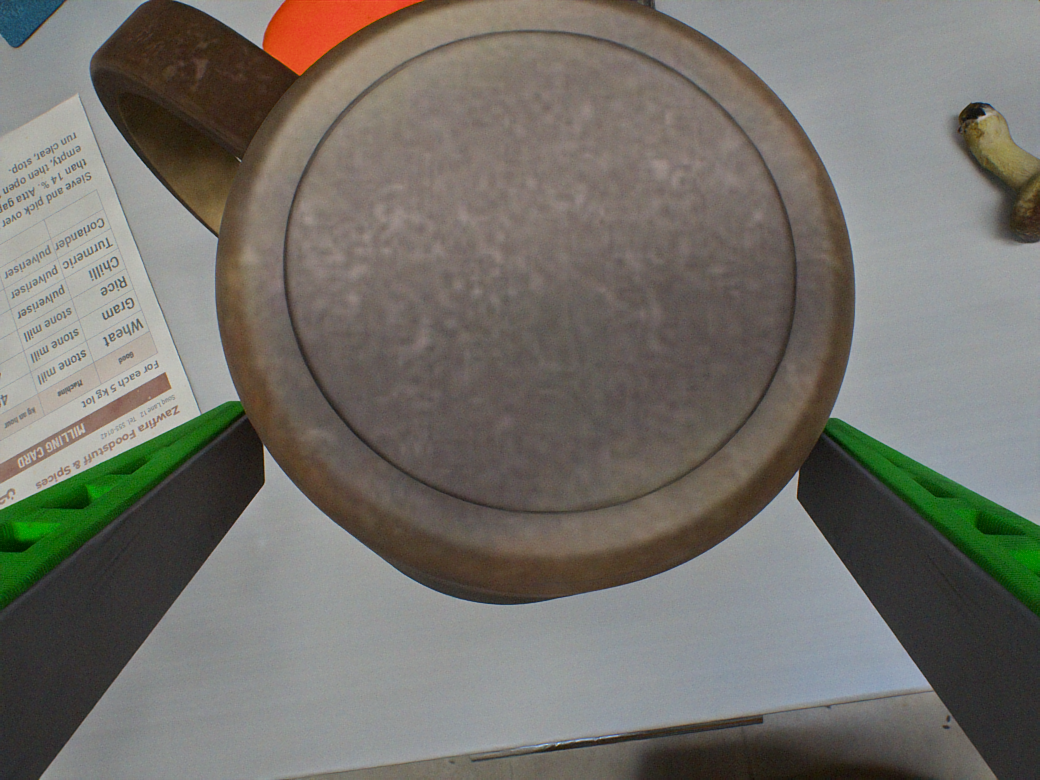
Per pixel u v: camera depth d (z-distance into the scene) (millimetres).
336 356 105
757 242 112
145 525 88
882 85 372
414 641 350
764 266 111
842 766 1095
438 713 341
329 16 344
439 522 100
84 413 404
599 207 112
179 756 356
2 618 65
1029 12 368
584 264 110
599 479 104
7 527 80
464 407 105
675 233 112
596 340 108
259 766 349
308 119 110
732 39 391
